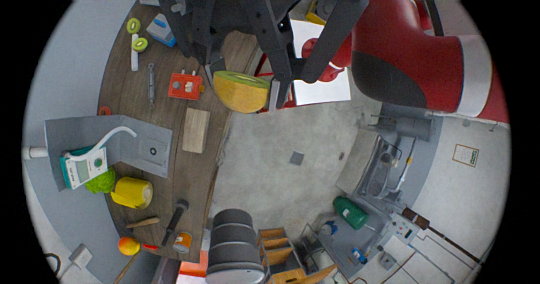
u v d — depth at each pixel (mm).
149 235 420
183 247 393
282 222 1860
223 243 986
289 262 1917
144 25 188
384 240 1120
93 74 145
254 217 1672
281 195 1668
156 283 415
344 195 2130
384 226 1223
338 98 466
